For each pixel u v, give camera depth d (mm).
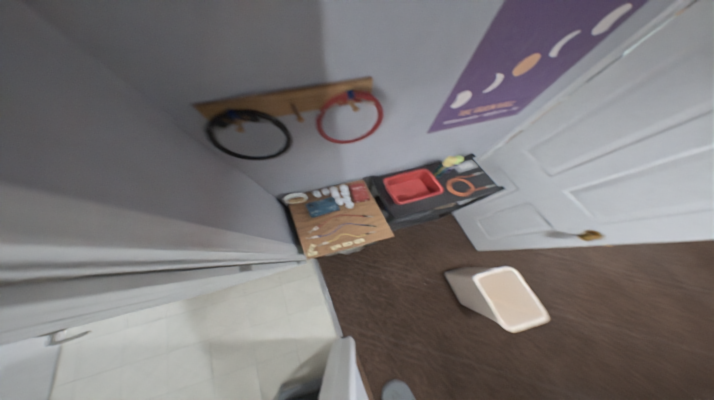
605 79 690
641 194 708
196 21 292
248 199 660
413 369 1362
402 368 1364
